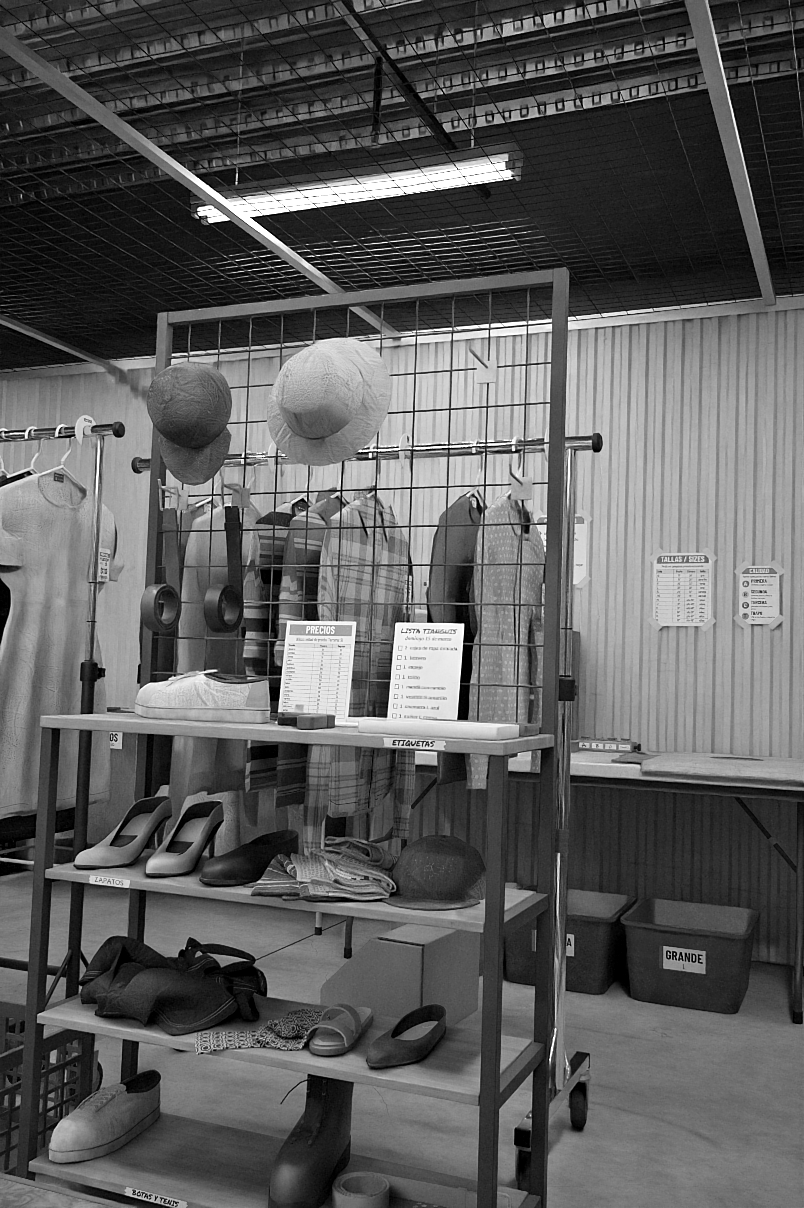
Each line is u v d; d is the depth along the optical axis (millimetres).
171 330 2418
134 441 5289
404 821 2709
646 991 3506
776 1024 3333
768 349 4199
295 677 2213
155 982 1984
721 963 3416
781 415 4176
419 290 2180
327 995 3153
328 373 2058
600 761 3625
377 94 3564
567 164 4671
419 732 1799
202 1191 1932
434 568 2220
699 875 4174
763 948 4059
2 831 2882
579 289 4613
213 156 5284
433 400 4713
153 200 5479
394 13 3998
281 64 4455
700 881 4168
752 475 4189
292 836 2180
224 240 5303
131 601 5246
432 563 2226
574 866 4352
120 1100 2123
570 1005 3449
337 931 4325
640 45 4215
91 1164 2023
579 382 4483
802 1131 2539
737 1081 2842
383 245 4976
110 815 4707
